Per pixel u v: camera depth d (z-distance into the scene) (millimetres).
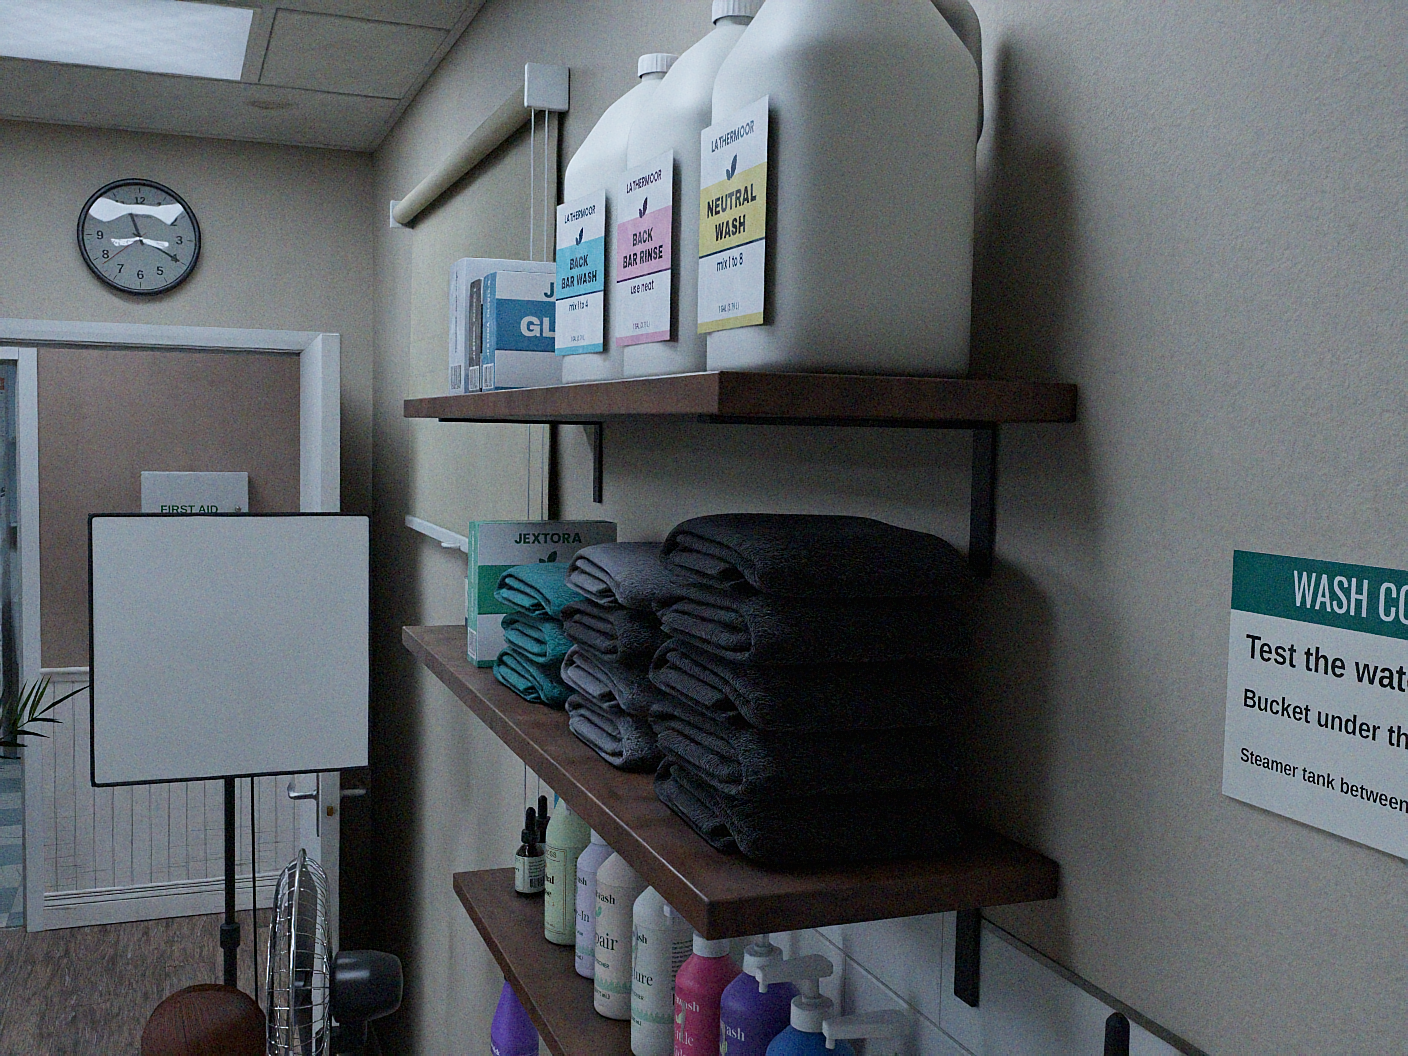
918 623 859
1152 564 785
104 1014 4274
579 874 1519
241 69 2928
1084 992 847
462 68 2636
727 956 1209
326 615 2389
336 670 2403
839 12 822
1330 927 666
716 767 867
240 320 3719
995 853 882
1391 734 628
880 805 880
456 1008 2752
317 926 3130
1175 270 766
